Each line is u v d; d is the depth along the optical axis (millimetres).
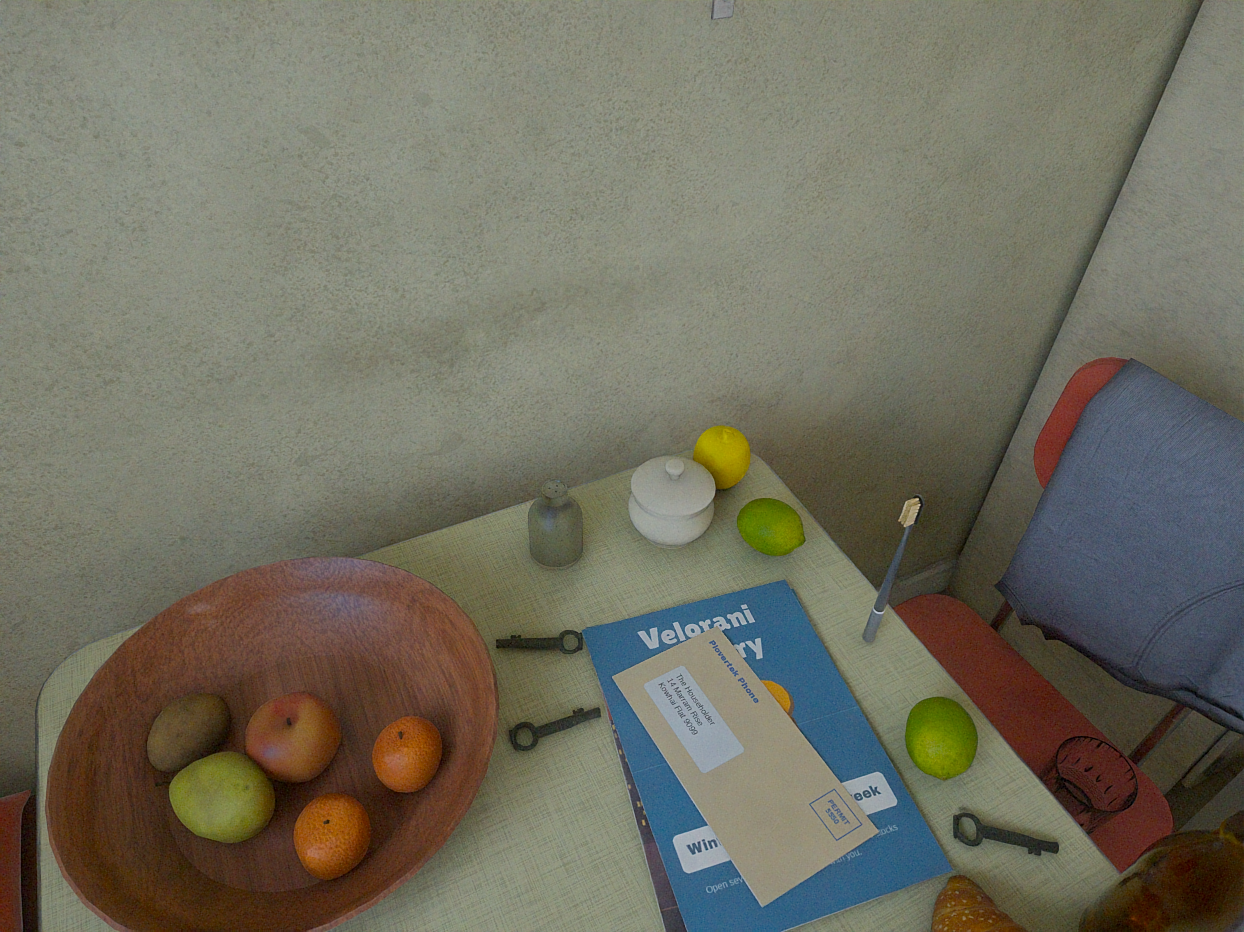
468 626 741
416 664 771
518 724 753
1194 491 890
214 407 829
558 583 872
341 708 753
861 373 1247
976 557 1715
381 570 785
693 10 789
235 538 939
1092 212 1248
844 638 833
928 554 1719
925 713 721
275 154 709
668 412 1118
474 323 900
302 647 790
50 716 753
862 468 1409
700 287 1006
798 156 949
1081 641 1088
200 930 586
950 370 1343
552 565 876
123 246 702
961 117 1018
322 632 793
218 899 626
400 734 684
